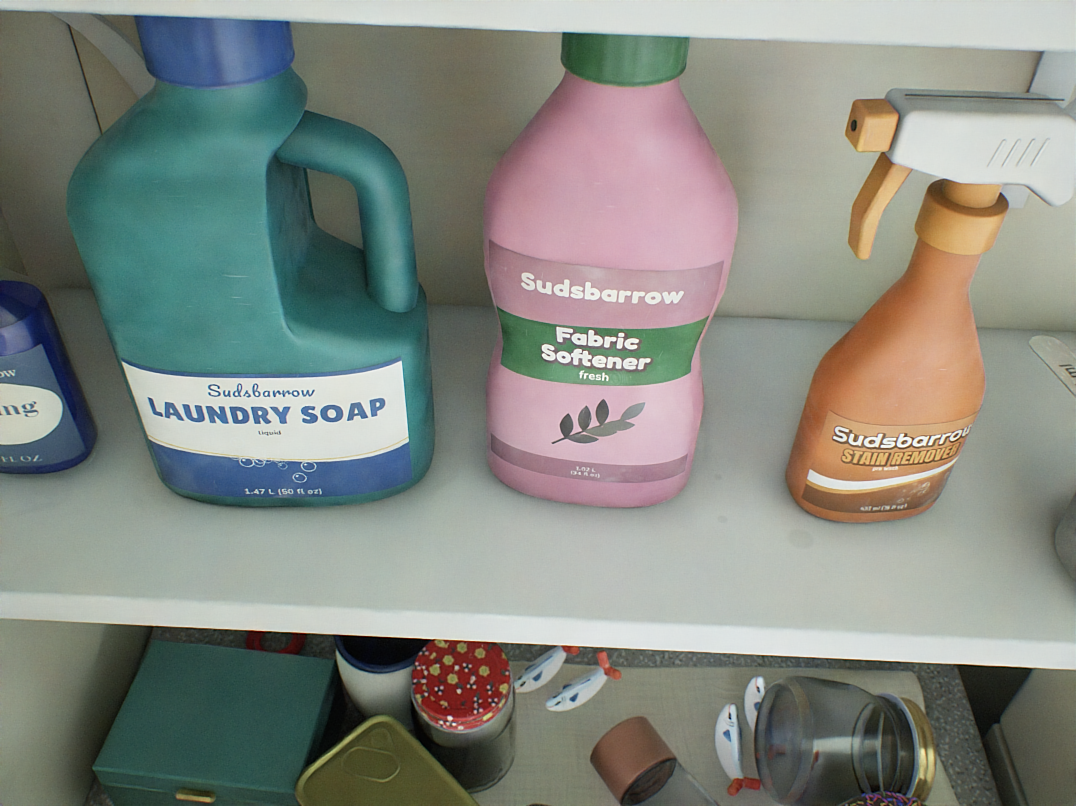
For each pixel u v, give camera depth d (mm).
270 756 689
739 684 825
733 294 626
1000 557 489
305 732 703
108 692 786
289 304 421
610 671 798
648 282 404
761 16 261
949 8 258
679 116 375
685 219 388
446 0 261
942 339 428
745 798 750
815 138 550
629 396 452
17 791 653
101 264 402
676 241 392
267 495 489
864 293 621
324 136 396
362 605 457
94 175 386
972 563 485
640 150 372
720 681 827
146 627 856
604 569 477
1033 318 629
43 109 557
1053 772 704
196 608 459
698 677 829
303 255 446
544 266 406
